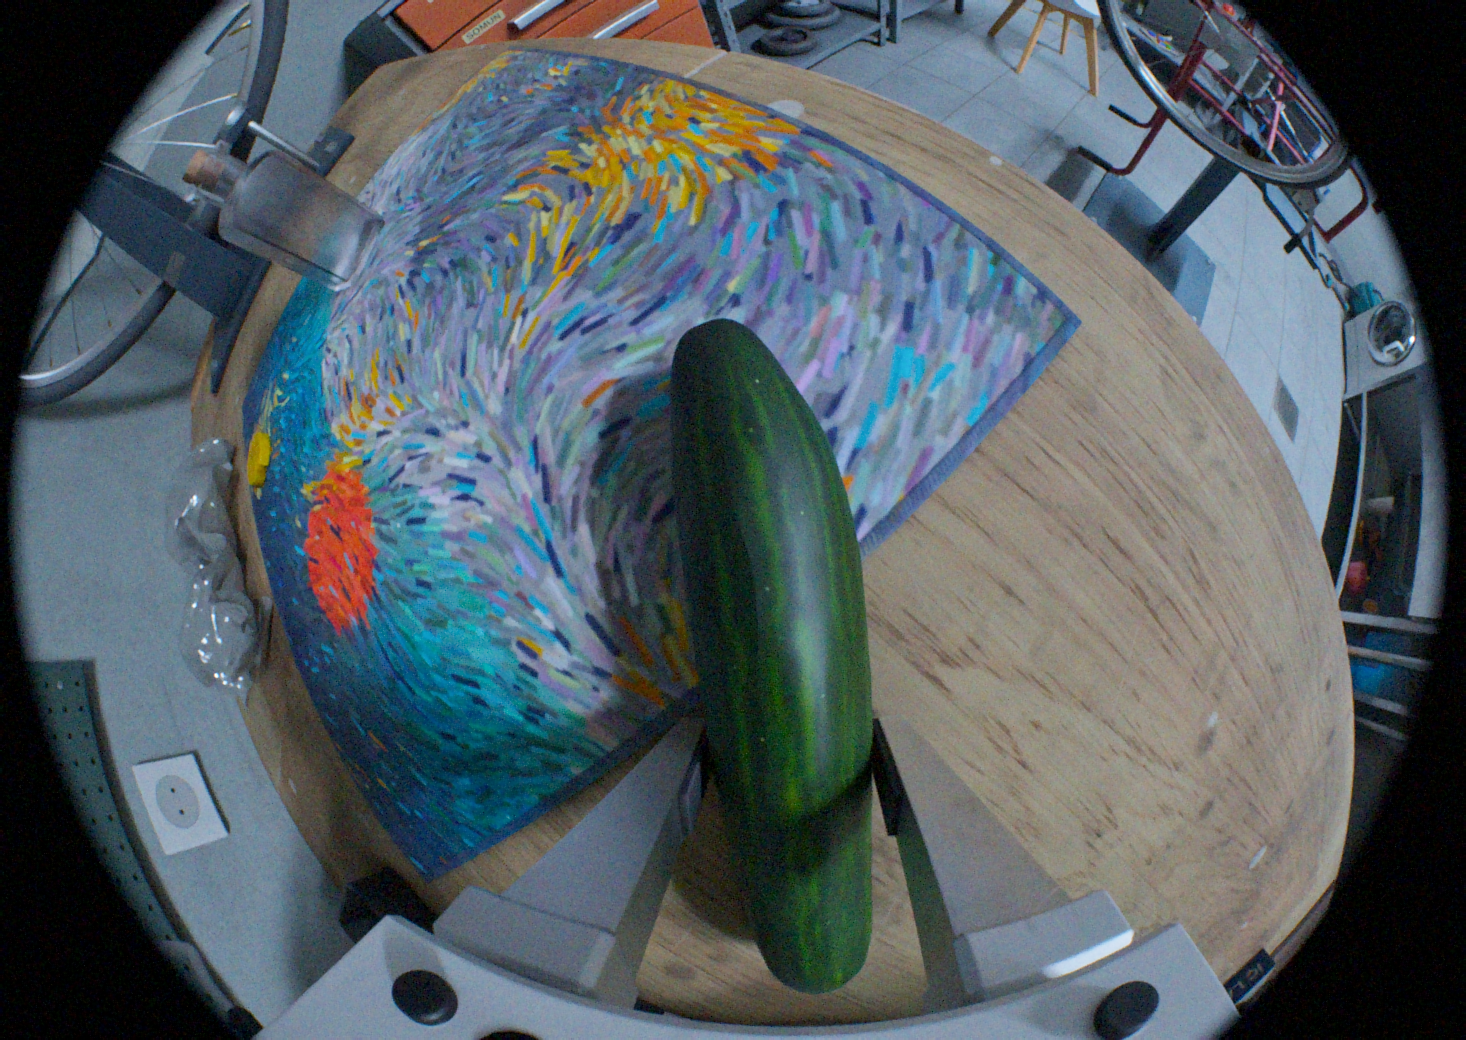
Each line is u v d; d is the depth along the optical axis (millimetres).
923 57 953
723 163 122
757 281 117
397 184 174
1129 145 759
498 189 146
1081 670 92
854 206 111
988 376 101
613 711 119
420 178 166
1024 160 875
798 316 113
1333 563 478
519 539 129
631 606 119
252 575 193
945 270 105
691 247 122
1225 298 685
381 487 147
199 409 298
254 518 194
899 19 849
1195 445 85
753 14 962
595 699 120
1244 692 71
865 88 999
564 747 122
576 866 51
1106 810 84
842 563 80
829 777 73
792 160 117
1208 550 82
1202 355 84
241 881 93
